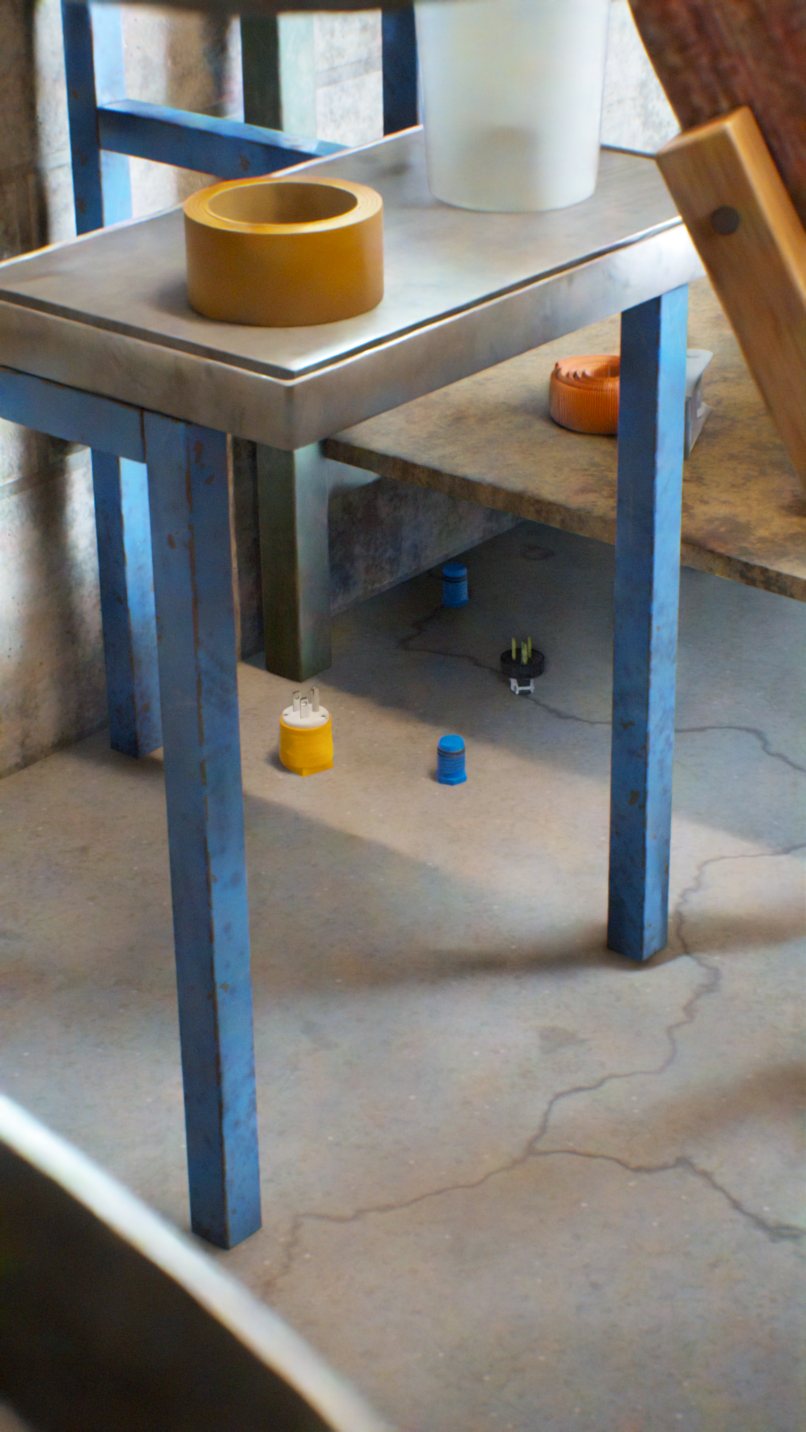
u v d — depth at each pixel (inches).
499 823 80.97
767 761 84.17
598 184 63.59
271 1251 63.39
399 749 85.17
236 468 87.90
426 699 88.17
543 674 89.66
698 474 83.68
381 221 55.82
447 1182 65.62
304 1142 67.11
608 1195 65.09
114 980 73.68
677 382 67.47
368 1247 63.47
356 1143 67.05
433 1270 62.71
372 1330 60.89
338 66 86.25
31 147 77.44
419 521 95.90
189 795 58.44
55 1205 11.53
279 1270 62.78
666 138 100.78
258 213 57.43
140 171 80.92
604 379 86.88
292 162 71.94
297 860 79.21
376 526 94.13
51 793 82.95
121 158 77.13
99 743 85.78
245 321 55.11
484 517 98.77
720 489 82.62
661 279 60.73
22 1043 71.08
